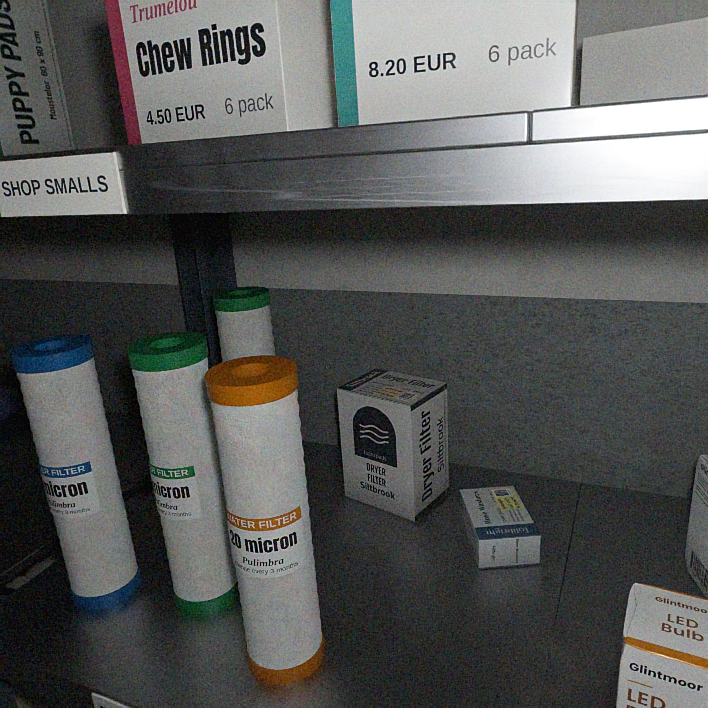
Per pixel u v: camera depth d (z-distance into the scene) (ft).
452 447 2.637
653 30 1.386
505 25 0.870
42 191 1.088
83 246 3.162
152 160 0.977
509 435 2.509
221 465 1.418
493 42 0.882
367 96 0.964
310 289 2.682
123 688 1.574
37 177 1.082
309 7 1.112
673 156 0.683
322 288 2.655
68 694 1.637
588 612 1.725
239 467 1.371
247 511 1.404
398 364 2.619
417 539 2.098
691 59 1.358
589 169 0.722
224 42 1.108
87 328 3.343
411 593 1.844
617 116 0.694
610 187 0.719
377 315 2.586
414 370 2.596
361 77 0.958
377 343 2.629
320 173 0.865
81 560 1.812
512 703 1.460
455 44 0.899
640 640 1.128
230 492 1.415
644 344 2.183
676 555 1.934
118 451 2.901
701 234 2.003
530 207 2.196
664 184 0.696
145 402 1.619
